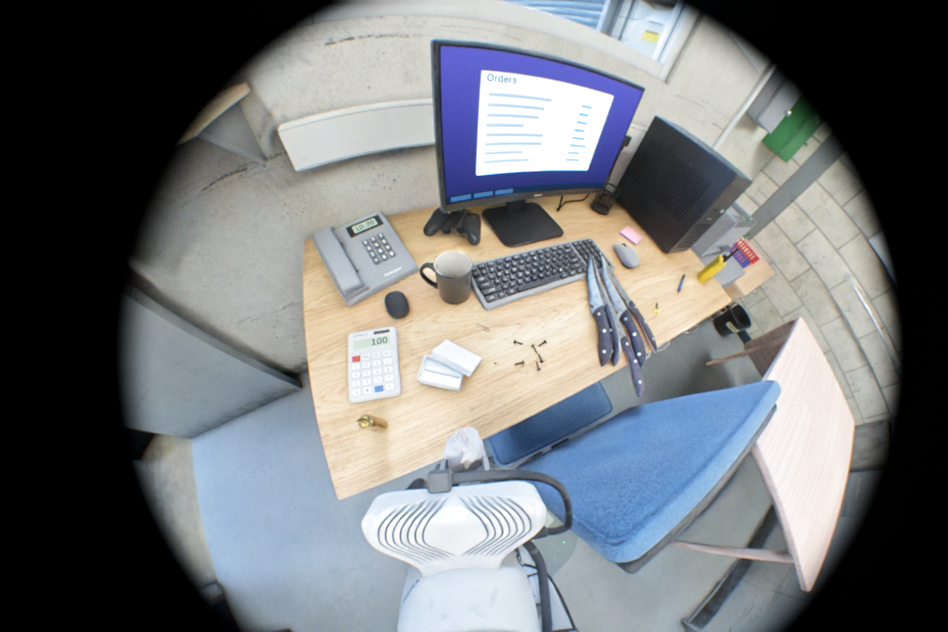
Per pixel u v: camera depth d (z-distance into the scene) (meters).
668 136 0.540
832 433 0.570
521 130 0.378
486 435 0.404
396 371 0.407
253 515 0.701
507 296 0.521
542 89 0.315
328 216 0.511
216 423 0.779
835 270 0.903
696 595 0.850
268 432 0.874
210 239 0.349
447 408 0.411
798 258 1.125
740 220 0.685
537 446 0.673
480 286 0.509
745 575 0.782
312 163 0.355
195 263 0.358
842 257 0.832
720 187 0.484
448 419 0.403
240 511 0.687
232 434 0.815
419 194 0.596
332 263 0.406
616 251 0.679
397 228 0.576
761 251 1.370
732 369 1.584
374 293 0.476
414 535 0.085
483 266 0.532
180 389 0.501
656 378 1.395
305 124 0.283
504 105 0.321
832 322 1.014
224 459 0.755
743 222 0.691
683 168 0.553
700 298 0.694
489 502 0.096
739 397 0.292
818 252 0.976
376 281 0.469
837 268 0.886
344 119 0.316
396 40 0.245
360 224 0.472
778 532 0.863
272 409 0.921
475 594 0.077
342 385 0.390
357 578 0.715
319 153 0.346
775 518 1.008
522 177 0.481
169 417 0.537
